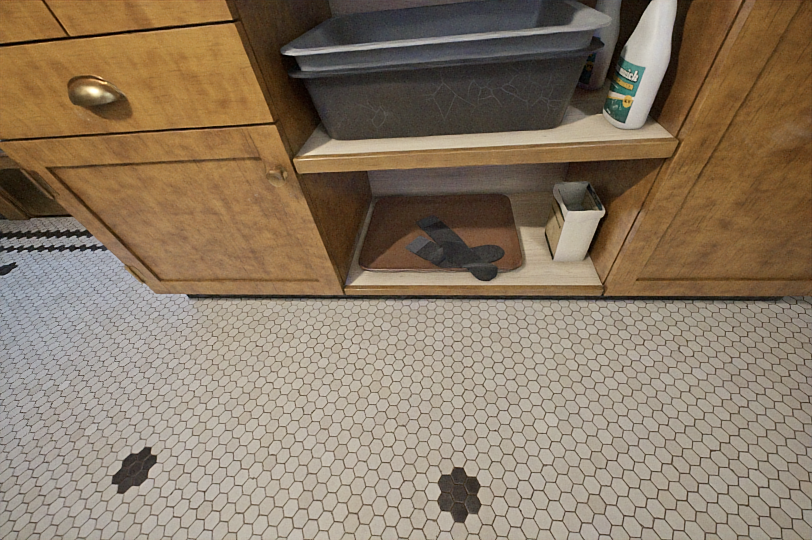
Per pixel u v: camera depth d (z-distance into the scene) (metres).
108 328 0.993
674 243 0.677
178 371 0.863
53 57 0.499
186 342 0.929
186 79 0.507
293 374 0.827
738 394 0.700
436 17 0.746
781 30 0.410
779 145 0.519
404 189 1.151
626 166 0.687
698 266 0.719
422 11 0.741
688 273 0.736
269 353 0.878
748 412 0.673
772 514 0.558
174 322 0.986
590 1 0.746
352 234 0.950
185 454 0.712
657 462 0.626
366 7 0.785
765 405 0.680
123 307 1.051
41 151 0.623
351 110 0.588
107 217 0.748
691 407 0.690
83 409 0.810
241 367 0.855
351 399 0.767
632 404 0.704
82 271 1.203
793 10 0.395
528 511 0.590
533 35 0.482
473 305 0.932
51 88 0.533
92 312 1.047
